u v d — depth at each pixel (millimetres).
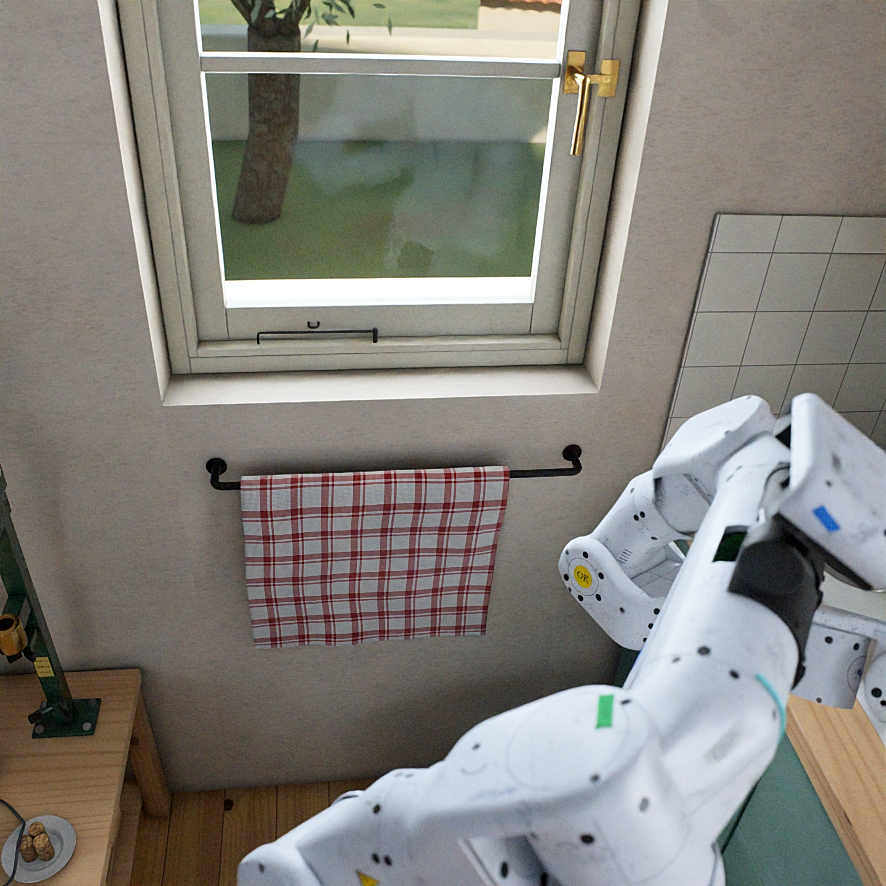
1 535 1239
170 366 1382
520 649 1757
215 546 1485
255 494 1338
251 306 1360
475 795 513
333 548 1417
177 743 1797
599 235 1329
